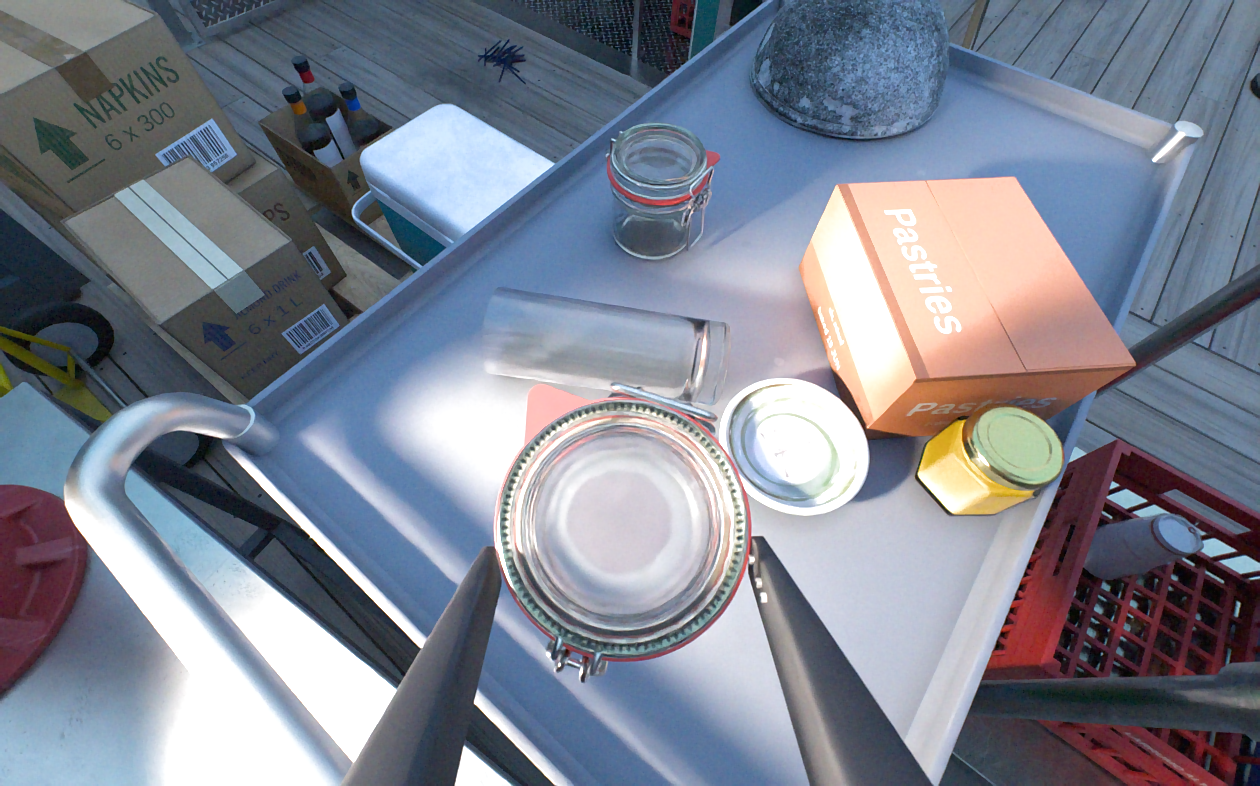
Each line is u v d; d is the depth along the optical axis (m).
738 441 0.359
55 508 0.494
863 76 0.491
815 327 0.419
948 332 0.314
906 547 0.337
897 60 0.485
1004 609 0.299
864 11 0.479
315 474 0.356
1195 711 0.399
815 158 0.518
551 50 2.110
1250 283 0.680
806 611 0.133
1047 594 0.778
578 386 0.391
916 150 0.525
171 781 0.404
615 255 0.453
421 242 1.141
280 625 0.457
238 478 1.240
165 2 1.967
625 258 0.452
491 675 0.300
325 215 1.656
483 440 0.369
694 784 0.277
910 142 0.531
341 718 0.425
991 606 0.306
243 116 1.887
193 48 2.082
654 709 0.293
